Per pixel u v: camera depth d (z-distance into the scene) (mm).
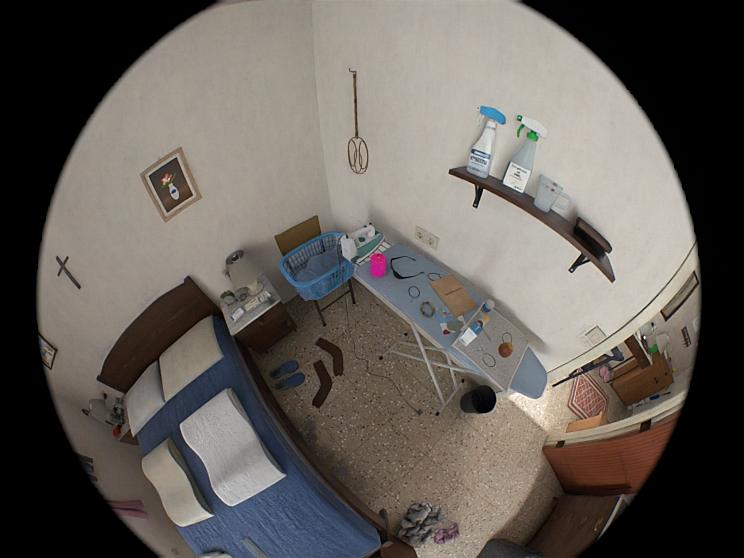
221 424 683
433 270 908
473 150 431
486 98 320
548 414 1077
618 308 298
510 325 716
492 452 999
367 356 1544
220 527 314
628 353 814
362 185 1054
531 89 191
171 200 584
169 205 590
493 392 1094
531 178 404
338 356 1534
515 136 352
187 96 277
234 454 634
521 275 640
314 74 612
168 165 459
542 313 627
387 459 1061
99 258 313
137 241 519
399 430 1189
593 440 443
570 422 937
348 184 1140
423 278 877
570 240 316
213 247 964
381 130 700
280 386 1364
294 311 1806
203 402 796
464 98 370
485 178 474
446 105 433
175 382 751
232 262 1082
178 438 610
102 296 388
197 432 608
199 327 986
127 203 366
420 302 797
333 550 369
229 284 1211
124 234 426
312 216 1413
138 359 719
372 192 1033
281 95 623
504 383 571
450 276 881
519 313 734
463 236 773
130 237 468
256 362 1485
